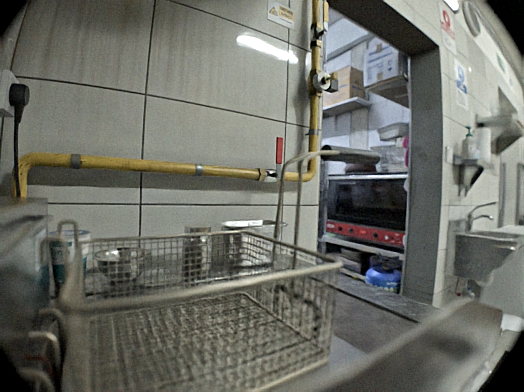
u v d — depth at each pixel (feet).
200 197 2.130
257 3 2.345
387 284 5.093
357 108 10.304
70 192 1.654
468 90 5.114
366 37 9.679
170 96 1.977
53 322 0.982
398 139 7.444
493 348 0.814
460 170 4.795
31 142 1.519
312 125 2.552
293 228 2.648
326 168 11.756
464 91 4.963
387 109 9.178
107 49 1.726
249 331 1.029
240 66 2.277
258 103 2.386
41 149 1.552
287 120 2.565
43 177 1.565
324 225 11.767
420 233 4.711
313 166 2.553
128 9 1.777
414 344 0.423
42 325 0.947
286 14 2.516
